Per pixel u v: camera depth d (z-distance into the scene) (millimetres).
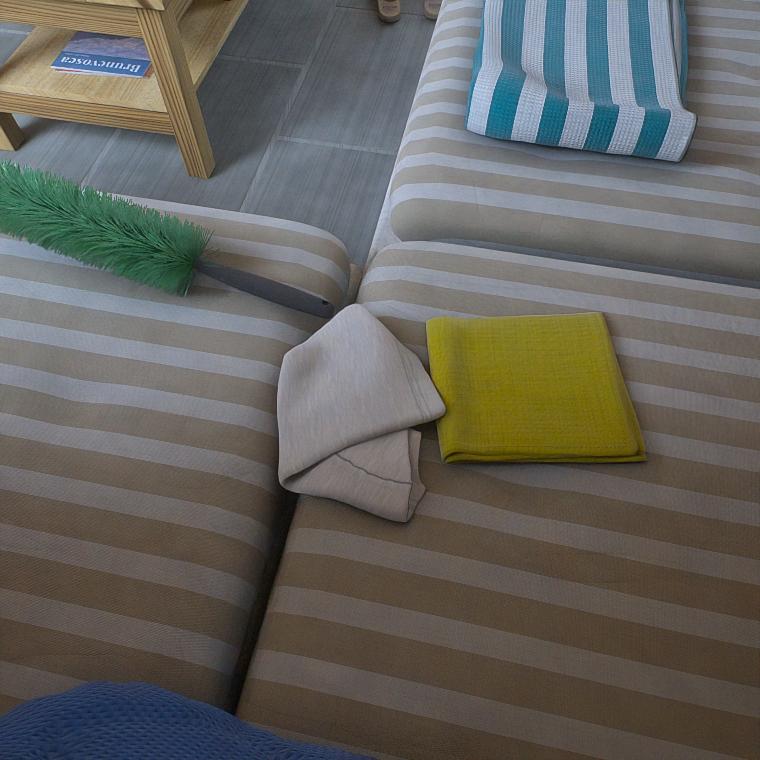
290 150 1492
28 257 778
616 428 639
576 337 698
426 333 714
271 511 640
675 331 711
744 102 932
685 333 710
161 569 581
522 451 627
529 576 578
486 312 729
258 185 1432
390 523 600
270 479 644
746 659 546
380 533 595
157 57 1203
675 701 529
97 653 545
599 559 589
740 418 656
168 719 416
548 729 515
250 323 722
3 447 654
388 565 580
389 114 1556
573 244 813
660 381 679
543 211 816
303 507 626
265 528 630
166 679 536
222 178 1443
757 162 868
